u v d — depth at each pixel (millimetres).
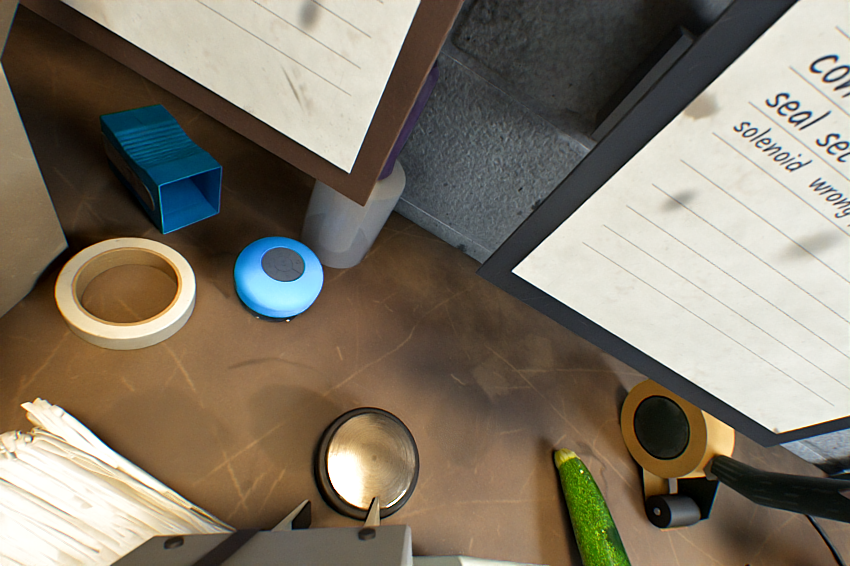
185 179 465
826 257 166
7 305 333
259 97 198
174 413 350
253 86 195
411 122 363
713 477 449
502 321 565
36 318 343
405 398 446
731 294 193
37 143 423
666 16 355
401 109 181
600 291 217
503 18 396
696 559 493
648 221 180
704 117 145
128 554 136
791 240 166
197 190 466
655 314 216
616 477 508
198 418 356
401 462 369
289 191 530
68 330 349
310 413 397
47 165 415
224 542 138
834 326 187
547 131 459
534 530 428
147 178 382
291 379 407
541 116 453
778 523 585
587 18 374
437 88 464
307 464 373
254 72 190
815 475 683
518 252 217
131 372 352
